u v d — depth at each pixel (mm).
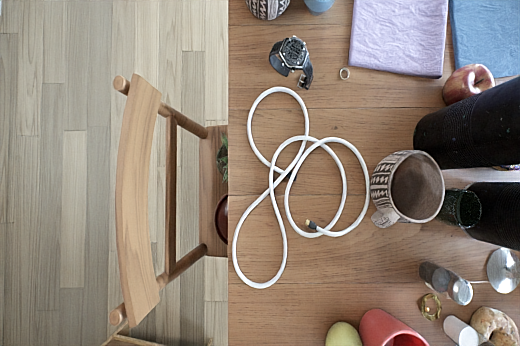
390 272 437
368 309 435
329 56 451
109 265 1172
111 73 1204
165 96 1198
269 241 440
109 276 1170
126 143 386
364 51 445
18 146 1192
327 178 443
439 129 376
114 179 1185
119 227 382
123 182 385
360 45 446
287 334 434
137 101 398
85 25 1211
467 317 435
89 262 1172
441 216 441
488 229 381
